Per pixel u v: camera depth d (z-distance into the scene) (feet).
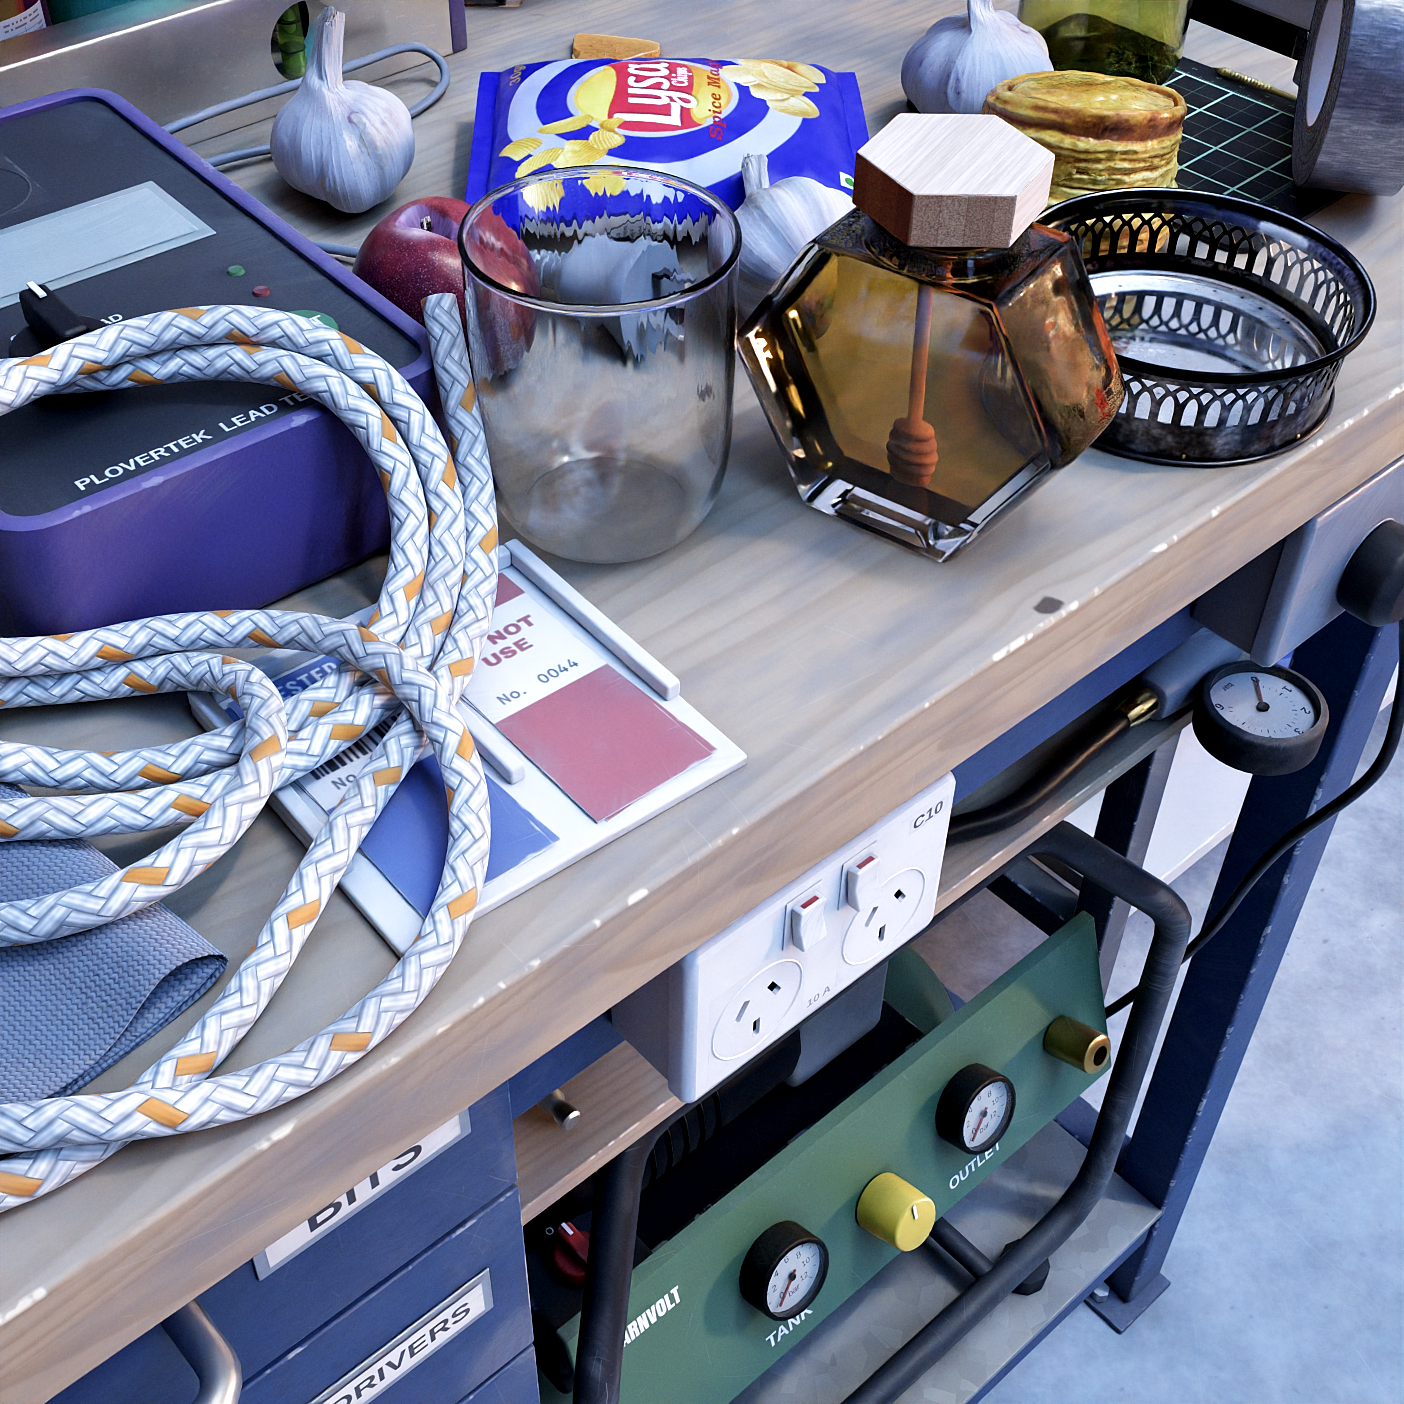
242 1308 1.658
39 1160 1.279
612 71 2.332
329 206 2.354
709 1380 3.061
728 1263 3.012
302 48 2.536
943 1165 3.341
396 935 1.460
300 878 1.442
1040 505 1.912
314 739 1.546
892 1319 3.892
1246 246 2.298
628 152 2.205
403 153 2.283
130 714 1.659
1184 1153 3.931
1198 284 2.205
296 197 2.370
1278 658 2.346
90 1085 1.366
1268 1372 4.298
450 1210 1.829
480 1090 1.504
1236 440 1.950
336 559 1.784
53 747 1.626
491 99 2.416
